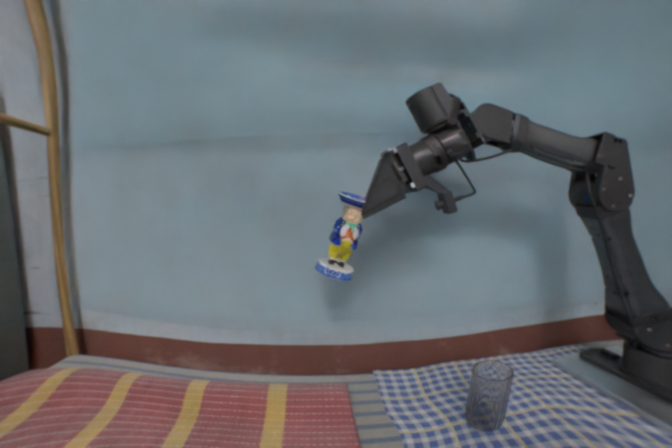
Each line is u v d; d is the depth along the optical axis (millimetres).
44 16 572
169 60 622
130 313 666
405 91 637
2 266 604
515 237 664
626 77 637
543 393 445
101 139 633
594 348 537
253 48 624
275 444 376
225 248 657
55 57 615
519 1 619
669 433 368
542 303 678
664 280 679
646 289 409
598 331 688
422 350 680
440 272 667
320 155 645
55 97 583
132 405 418
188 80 627
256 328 671
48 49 572
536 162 651
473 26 624
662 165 655
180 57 622
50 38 579
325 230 657
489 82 636
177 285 662
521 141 419
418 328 676
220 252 658
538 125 417
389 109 639
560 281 674
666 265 676
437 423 415
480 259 666
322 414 445
